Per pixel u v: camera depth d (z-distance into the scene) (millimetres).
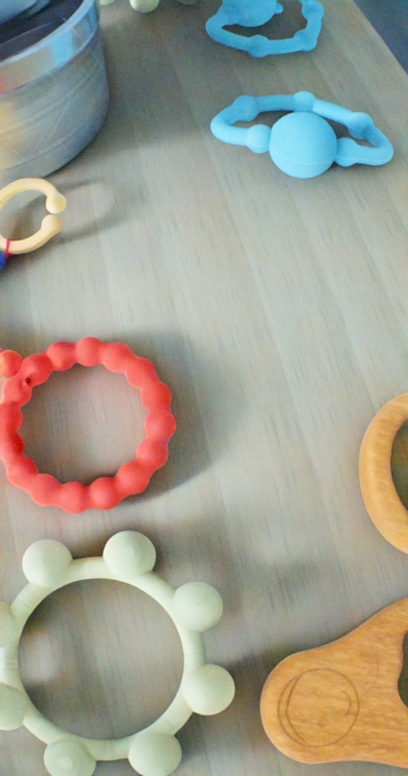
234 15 346
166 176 317
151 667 230
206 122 333
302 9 365
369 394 272
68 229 305
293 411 269
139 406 270
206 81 348
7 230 305
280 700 211
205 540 249
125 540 230
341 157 299
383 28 438
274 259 298
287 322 285
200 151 324
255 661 231
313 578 243
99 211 309
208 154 324
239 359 278
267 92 344
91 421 267
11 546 247
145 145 326
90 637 234
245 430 266
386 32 436
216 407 270
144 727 221
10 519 251
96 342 268
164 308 287
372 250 301
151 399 258
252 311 287
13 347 280
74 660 230
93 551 247
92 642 233
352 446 263
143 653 232
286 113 337
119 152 324
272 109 328
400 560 245
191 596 222
